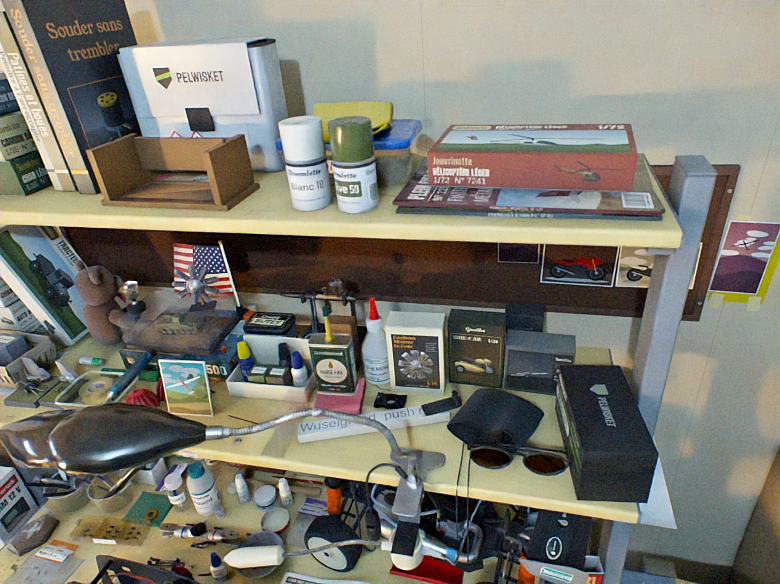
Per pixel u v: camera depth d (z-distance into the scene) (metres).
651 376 0.712
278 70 0.802
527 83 0.853
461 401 0.825
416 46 0.863
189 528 1.118
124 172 0.765
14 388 0.986
